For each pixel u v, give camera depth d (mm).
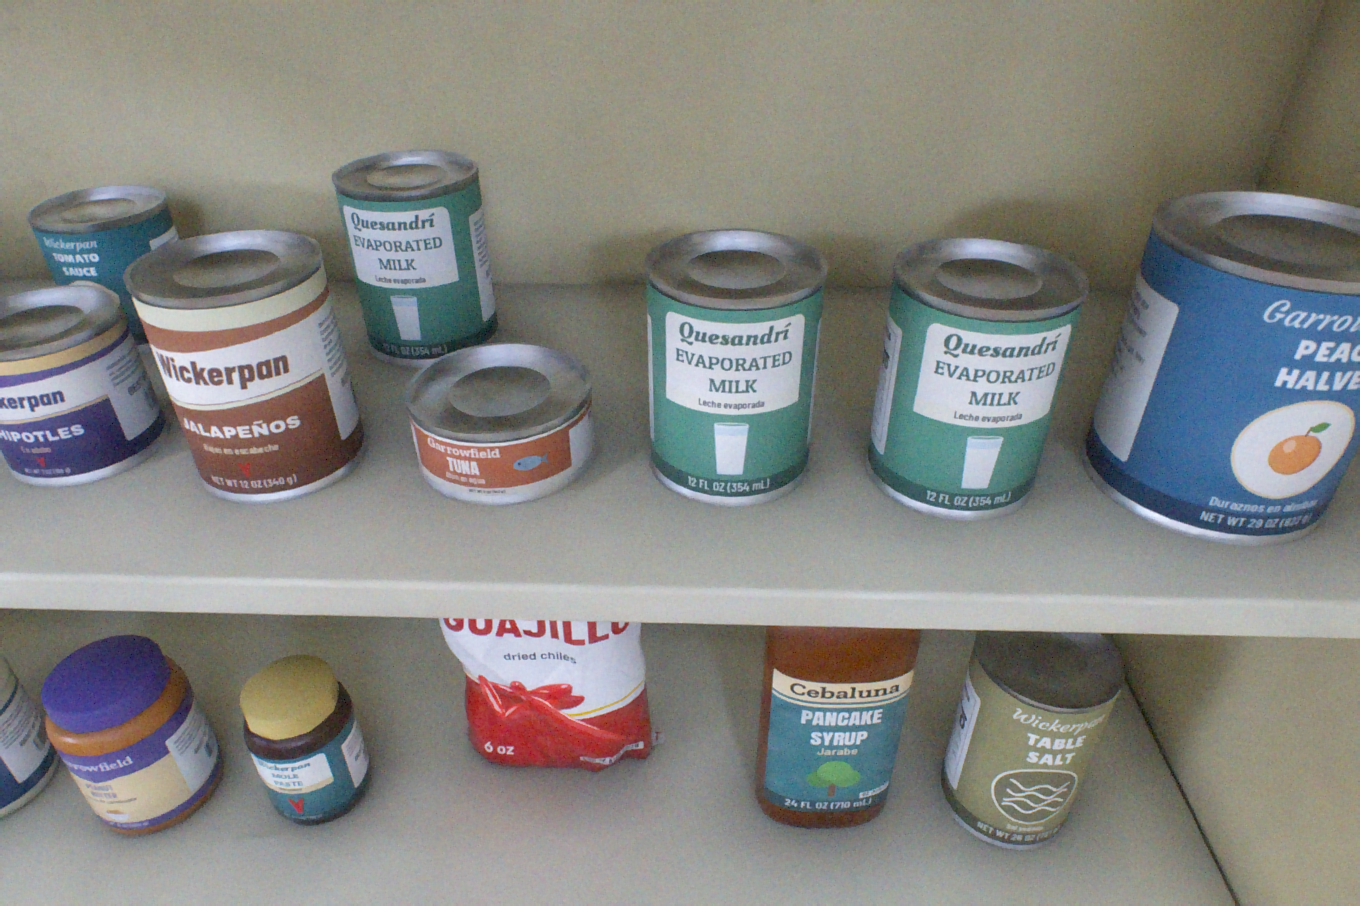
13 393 383
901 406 377
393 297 481
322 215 581
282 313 363
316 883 566
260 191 574
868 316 556
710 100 532
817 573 361
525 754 622
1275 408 339
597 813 607
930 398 363
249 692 560
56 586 364
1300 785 500
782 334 354
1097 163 545
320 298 381
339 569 364
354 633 746
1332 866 474
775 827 597
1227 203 387
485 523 388
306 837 593
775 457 388
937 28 506
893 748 558
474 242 487
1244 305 327
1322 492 364
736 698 688
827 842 588
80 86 540
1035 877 568
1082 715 508
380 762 641
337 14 513
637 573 361
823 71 521
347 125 548
